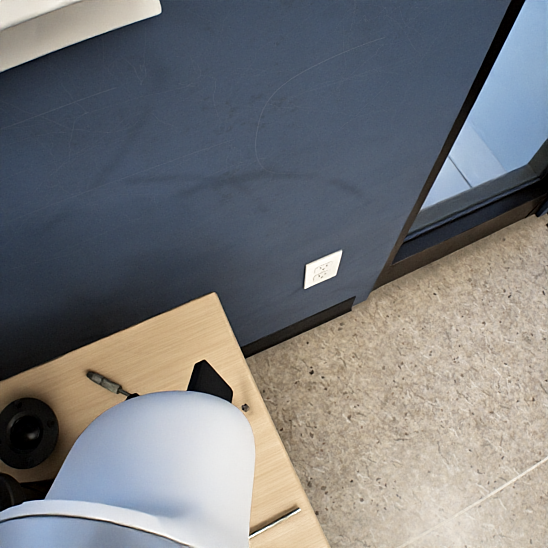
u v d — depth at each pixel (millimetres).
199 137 373
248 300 793
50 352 617
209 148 391
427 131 534
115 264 491
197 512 99
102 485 105
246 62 322
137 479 105
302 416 1090
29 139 292
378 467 1038
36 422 374
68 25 222
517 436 1057
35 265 422
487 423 1073
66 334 589
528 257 1257
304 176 505
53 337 579
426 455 1046
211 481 109
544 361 1133
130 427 123
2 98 255
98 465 113
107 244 450
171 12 258
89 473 111
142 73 289
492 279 1230
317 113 413
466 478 1021
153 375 407
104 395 399
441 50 403
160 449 114
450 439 1060
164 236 486
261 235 590
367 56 370
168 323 427
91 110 297
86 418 391
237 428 131
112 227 428
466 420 1078
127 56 272
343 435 1070
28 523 85
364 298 1184
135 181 385
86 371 408
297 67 349
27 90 259
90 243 434
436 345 1158
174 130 352
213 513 102
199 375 158
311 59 347
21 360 597
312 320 1126
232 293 729
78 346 643
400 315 1192
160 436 118
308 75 362
